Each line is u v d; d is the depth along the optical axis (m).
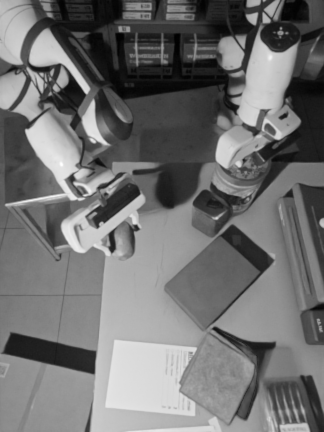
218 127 1.409
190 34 2.106
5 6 0.624
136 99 1.480
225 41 1.086
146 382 0.772
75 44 0.647
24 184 1.258
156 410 0.746
